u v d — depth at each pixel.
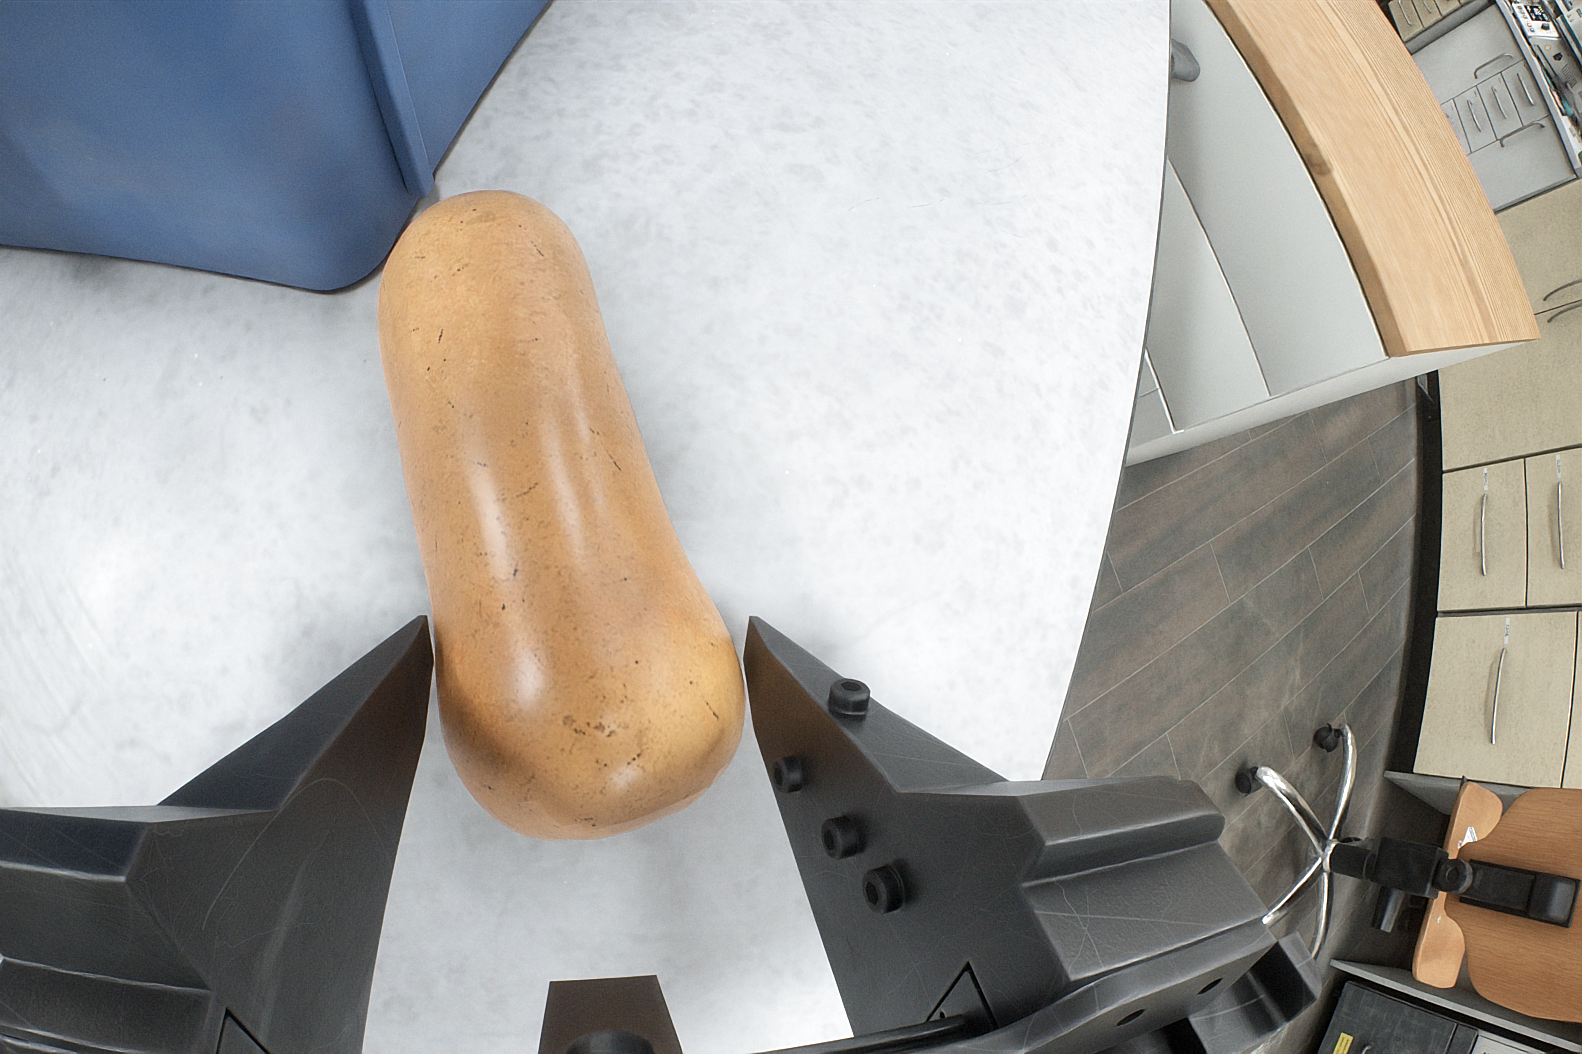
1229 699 1.294
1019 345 0.187
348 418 0.142
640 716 0.102
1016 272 0.188
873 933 0.089
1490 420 1.300
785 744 0.111
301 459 0.139
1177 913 0.058
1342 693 1.418
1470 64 1.236
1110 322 0.197
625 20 0.157
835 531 0.172
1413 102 0.442
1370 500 1.476
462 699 0.103
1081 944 0.054
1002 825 0.063
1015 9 0.195
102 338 0.121
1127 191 0.203
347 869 0.079
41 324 0.114
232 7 0.051
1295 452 1.379
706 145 0.164
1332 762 1.407
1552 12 0.876
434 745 0.147
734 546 0.165
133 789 0.126
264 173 0.087
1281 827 1.350
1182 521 1.262
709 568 0.164
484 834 0.150
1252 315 0.485
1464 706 1.273
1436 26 1.322
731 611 0.165
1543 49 0.948
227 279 0.131
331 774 0.075
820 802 0.101
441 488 0.104
